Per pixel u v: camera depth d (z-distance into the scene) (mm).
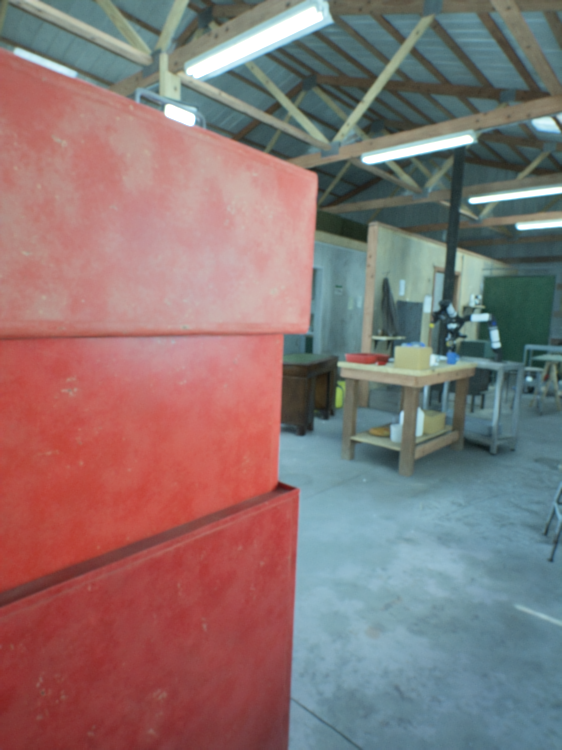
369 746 1404
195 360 862
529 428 5661
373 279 6339
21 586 673
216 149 748
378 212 13274
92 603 697
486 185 6764
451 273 6654
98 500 749
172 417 838
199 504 910
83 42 7024
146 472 811
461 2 4497
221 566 891
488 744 1425
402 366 3709
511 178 11081
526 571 2419
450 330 4561
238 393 954
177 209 709
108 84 7880
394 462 4148
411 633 1912
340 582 2258
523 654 1816
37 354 654
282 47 7735
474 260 8957
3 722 620
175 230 712
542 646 1864
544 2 4054
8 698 621
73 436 706
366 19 5753
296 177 895
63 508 708
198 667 878
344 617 1998
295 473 3769
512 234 11042
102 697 729
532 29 4826
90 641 702
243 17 3099
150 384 796
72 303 611
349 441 4121
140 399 785
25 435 654
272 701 1067
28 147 548
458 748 1408
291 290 929
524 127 7984
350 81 8070
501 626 1977
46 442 677
